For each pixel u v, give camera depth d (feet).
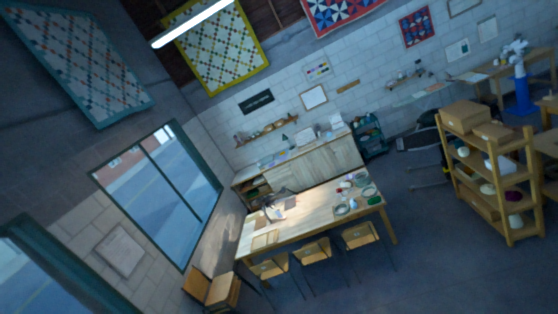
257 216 12.727
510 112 14.120
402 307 8.256
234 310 9.598
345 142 15.627
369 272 9.885
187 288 9.622
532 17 14.378
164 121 13.451
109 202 8.588
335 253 11.502
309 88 16.203
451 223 10.017
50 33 8.847
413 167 14.084
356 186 11.018
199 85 16.202
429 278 8.632
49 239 6.628
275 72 15.824
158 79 14.606
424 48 15.113
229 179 17.626
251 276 12.759
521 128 10.638
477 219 9.646
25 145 7.033
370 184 10.671
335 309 9.254
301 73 15.821
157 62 15.305
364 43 15.047
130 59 12.970
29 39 8.062
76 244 7.147
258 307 10.932
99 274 7.372
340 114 16.888
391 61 15.449
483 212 9.184
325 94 16.271
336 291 9.854
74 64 9.221
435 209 10.957
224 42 14.795
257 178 17.777
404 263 9.519
